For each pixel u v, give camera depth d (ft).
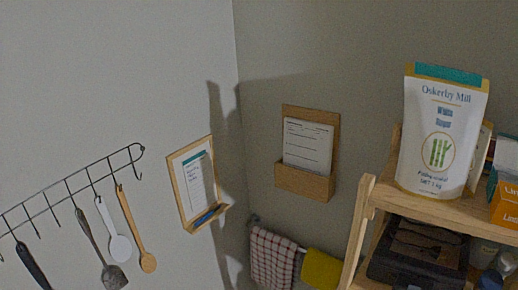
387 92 2.020
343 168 2.546
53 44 1.383
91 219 1.886
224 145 2.978
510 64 1.250
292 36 2.345
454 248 1.547
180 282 2.844
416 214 1.223
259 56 2.644
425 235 1.717
